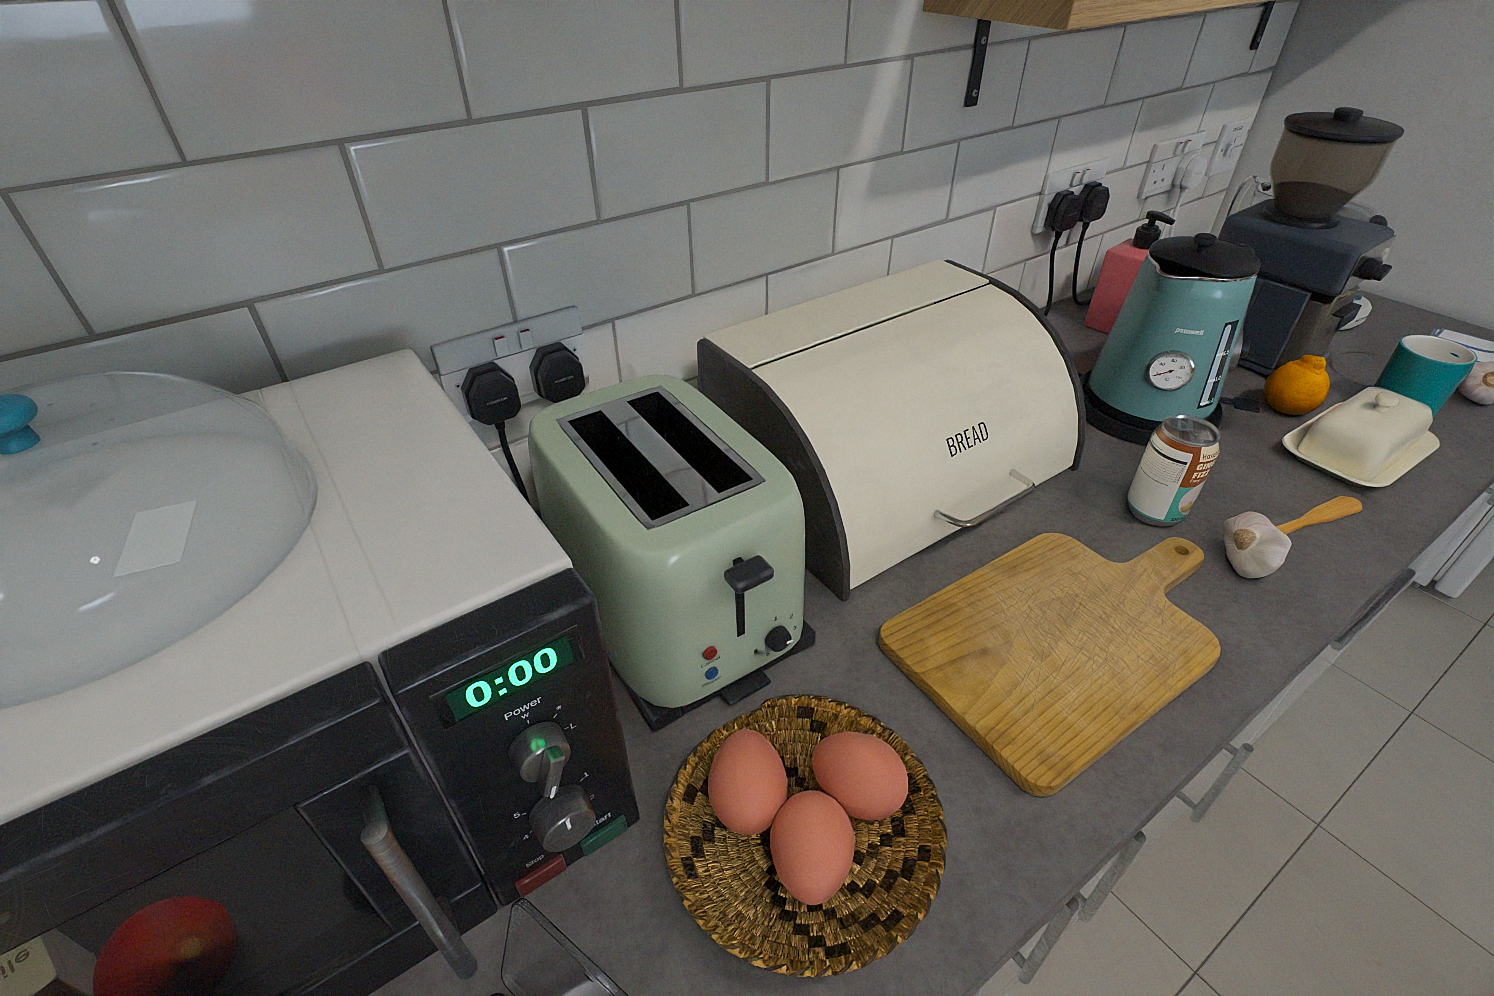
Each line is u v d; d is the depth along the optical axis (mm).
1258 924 1346
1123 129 1124
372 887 414
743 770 528
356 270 610
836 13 742
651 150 704
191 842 327
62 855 294
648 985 482
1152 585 731
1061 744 596
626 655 606
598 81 643
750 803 518
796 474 720
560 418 655
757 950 475
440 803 413
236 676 355
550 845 457
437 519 443
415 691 357
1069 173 1087
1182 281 837
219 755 324
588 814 464
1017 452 820
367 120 560
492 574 407
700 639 581
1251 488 876
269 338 599
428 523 440
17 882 289
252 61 504
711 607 568
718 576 554
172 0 467
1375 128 911
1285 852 1447
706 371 796
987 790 585
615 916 515
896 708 644
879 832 551
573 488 581
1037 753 590
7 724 335
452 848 437
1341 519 832
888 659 685
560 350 732
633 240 742
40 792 310
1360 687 1742
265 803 340
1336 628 711
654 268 773
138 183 503
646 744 619
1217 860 1436
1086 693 633
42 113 460
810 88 770
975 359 805
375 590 398
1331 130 909
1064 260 1216
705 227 782
